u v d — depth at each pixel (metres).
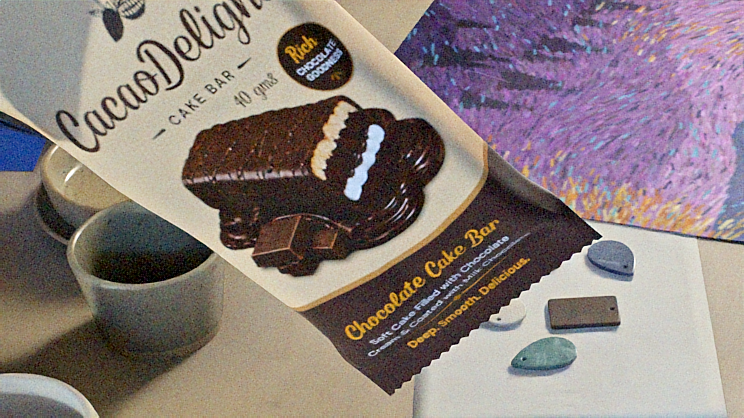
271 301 0.899
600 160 0.998
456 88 1.071
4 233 0.959
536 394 0.831
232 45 0.377
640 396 0.827
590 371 0.844
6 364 0.864
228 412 0.828
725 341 0.860
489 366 0.849
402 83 0.407
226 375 0.851
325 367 0.853
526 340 0.865
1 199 0.988
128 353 0.861
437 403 0.828
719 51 1.098
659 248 0.926
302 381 0.845
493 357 0.855
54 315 0.896
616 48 1.106
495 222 0.442
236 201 0.411
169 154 0.393
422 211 0.432
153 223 0.890
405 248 0.439
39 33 0.369
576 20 1.139
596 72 1.082
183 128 0.389
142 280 0.901
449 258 0.446
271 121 0.397
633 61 1.092
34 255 0.941
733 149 1.003
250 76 0.385
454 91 1.068
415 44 1.120
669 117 1.034
